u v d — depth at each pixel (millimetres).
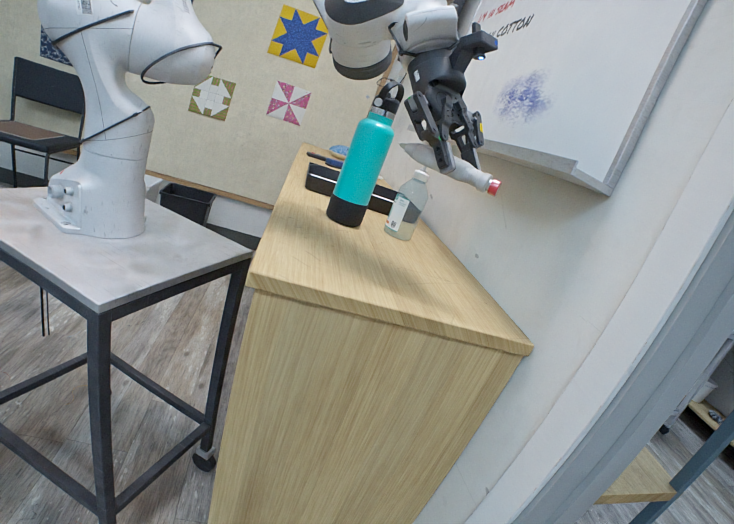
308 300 462
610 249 472
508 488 515
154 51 498
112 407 1071
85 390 1074
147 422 1087
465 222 891
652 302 383
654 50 433
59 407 979
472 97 998
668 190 401
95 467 576
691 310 361
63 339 1206
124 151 554
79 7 431
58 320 1272
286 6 1916
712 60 367
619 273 450
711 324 364
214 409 934
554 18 684
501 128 801
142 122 554
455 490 652
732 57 345
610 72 507
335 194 739
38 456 667
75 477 835
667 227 382
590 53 559
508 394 596
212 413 935
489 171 839
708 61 371
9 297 1253
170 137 2128
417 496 702
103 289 473
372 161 704
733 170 318
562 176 538
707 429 2826
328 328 496
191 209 2056
